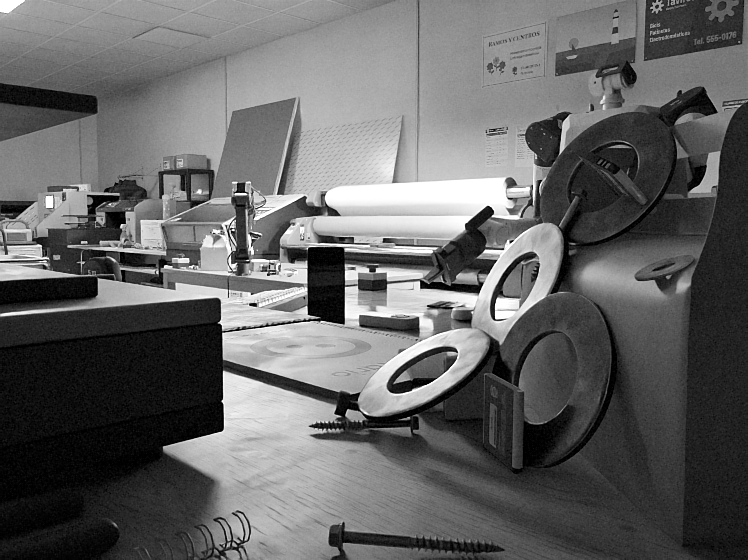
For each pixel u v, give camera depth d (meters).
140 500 0.312
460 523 0.289
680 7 4.131
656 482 0.286
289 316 0.874
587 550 0.265
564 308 0.365
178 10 6.142
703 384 0.265
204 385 0.365
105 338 0.325
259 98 7.405
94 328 0.320
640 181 0.406
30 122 0.385
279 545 0.269
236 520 0.291
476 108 5.293
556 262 0.404
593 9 4.539
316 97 6.699
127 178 9.941
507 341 0.403
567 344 0.391
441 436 0.406
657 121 0.416
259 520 0.291
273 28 6.705
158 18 6.384
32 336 0.300
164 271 3.631
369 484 0.331
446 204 3.758
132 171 9.806
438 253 1.847
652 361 0.289
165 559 0.240
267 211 4.570
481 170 5.292
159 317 0.344
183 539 0.248
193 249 5.013
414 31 5.715
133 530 0.281
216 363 0.369
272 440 0.398
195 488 0.326
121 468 0.352
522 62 4.962
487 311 0.459
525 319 0.394
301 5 5.991
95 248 6.512
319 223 4.458
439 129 5.577
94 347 0.321
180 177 8.786
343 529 0.265
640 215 0.396
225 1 5.888
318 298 1.324
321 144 6.617
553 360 0.415
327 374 0.543
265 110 7.269
